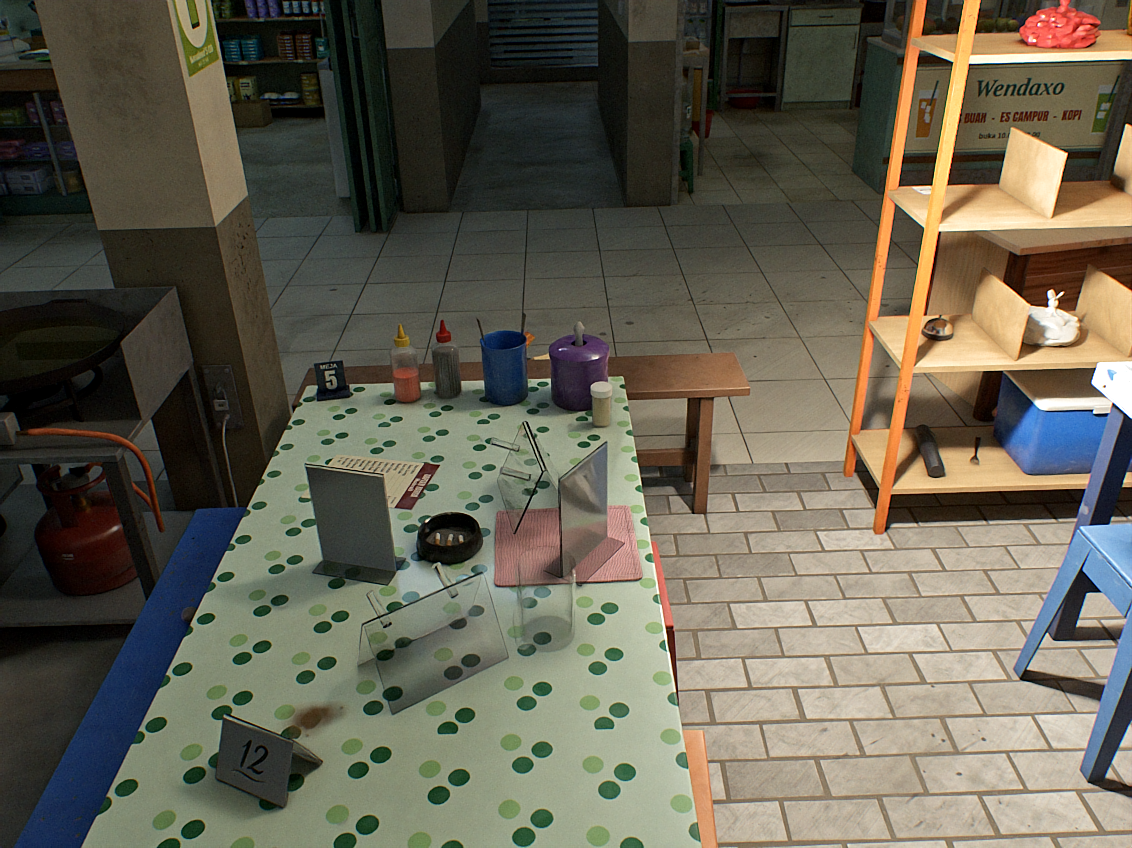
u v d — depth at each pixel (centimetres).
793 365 374.2
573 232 530.7
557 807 107.6
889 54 555.7
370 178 532.4
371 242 523.6
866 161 601.9
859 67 793.0
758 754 205.4
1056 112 560.1
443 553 146.8
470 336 407.1
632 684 124.1
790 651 233.1
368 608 138.8
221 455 270.9
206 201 234.0
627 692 122.9
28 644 241.8
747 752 206.0
